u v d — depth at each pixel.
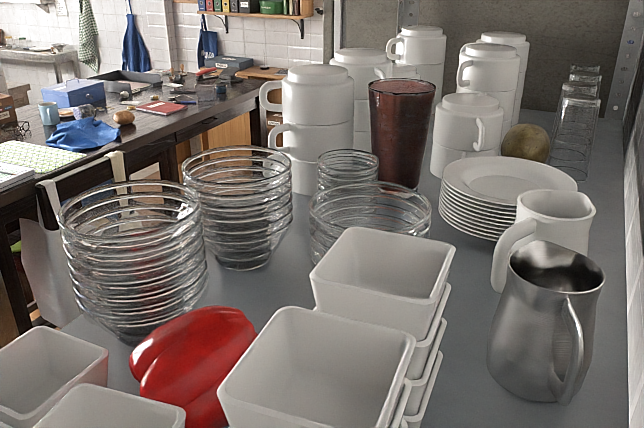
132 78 3.322
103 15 5.145
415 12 1.207
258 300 0.554
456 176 0.683
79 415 0.341
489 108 0.785
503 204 0.606
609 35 1.098
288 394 0.308
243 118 4.616
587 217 0.493
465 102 0.797
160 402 0.329
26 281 3.089
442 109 0.808
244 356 0.275
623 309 0.540
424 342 0.332
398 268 0.397
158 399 0.352
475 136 0.789
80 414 0.342
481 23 1.191
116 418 0.341
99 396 0.340
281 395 0.306
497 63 0.884
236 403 0.248
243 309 0.540
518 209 0.522
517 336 0.418
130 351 0.484
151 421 0.333
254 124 3.375
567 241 0.499
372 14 1.283
